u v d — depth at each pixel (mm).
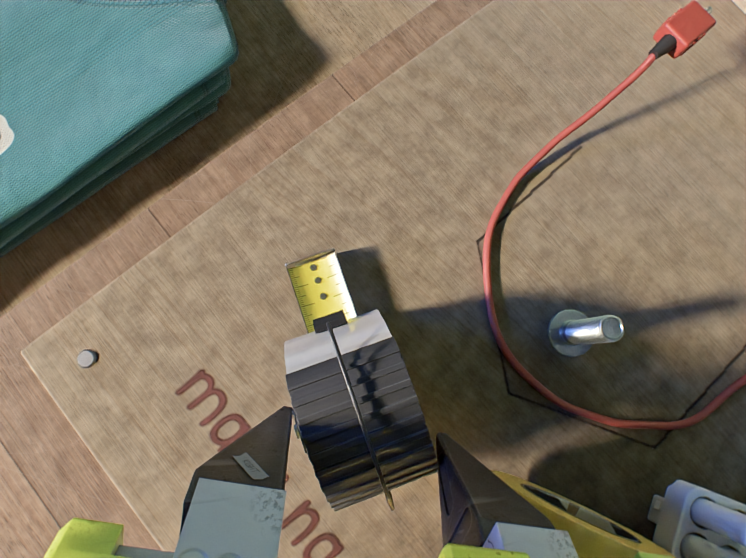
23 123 279
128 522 241
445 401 247
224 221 257
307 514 235
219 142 319
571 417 248
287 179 263
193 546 108
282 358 247
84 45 292
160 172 314
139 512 231
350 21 339
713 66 287
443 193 266
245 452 153
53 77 286
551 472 243
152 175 313
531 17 287
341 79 287
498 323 255
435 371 249
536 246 263
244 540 112
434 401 247
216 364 245
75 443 246
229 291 251
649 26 290
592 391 251
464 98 276
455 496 168
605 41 287
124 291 249
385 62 291
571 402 250
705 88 285
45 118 281
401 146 269
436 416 246
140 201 310
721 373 256
